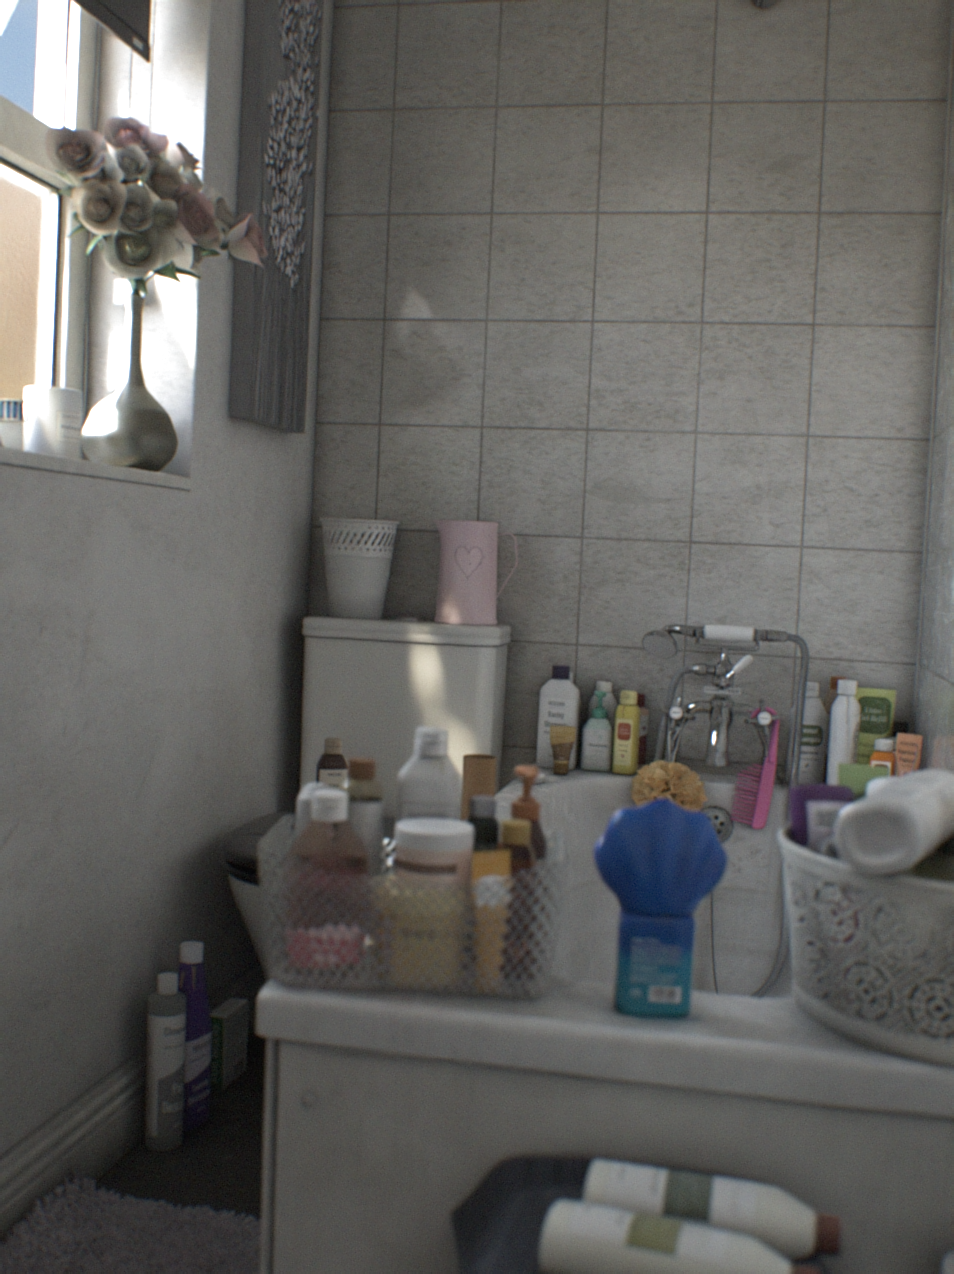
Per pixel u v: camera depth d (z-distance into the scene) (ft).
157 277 6.962
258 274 7.399
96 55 6.950
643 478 8.404
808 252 8.136
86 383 7.057
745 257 8.214
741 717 8.350
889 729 8.057
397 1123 3.776
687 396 8.325
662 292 8.326
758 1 8.087
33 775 5.589
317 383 8.818
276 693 8.397
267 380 7.629
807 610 8.239
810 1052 3.517
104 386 7.050
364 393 8.744
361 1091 3.794
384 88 8.623
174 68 6.891
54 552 5.657
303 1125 3.834
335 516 8.822
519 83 8.445
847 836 3.459
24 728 5.499
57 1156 5.839
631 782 7.998
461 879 3.924
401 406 8.698
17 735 5.449
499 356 8.552
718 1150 3.595
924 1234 3.494
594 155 8.371
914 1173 3.492
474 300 8.567
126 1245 5.489
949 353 7.468
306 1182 3.841
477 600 8.199
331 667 8.257
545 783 7.668
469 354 8.591
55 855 5.803
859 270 8.081
